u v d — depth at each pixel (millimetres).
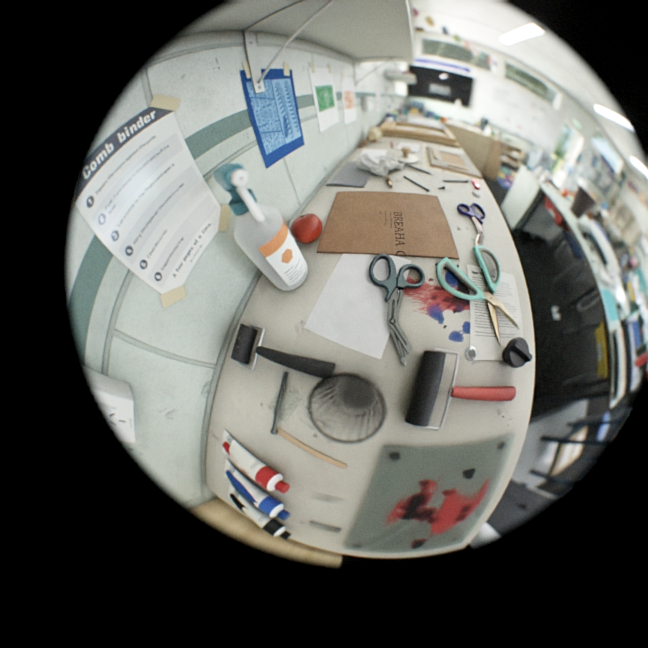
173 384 91
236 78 87
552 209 738
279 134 236
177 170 90
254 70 99
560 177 1632
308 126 309
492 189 1930
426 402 152
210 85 62
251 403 168
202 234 157
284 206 331
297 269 255
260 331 237
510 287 259
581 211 546
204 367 158
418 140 756
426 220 356
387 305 258
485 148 1764
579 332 677
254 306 262
